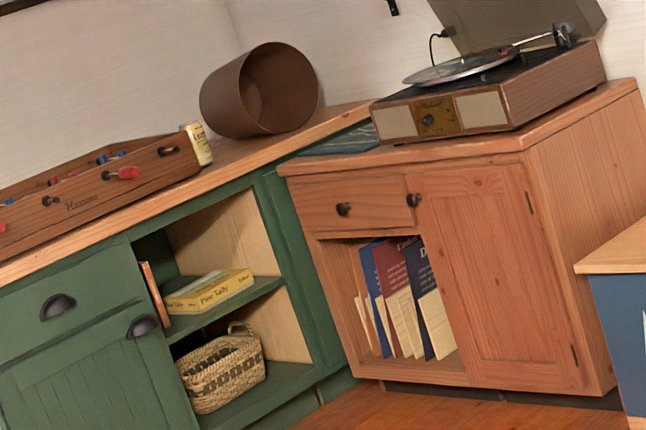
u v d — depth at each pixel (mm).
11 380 2606
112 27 3510
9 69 3267
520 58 2823
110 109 3487
